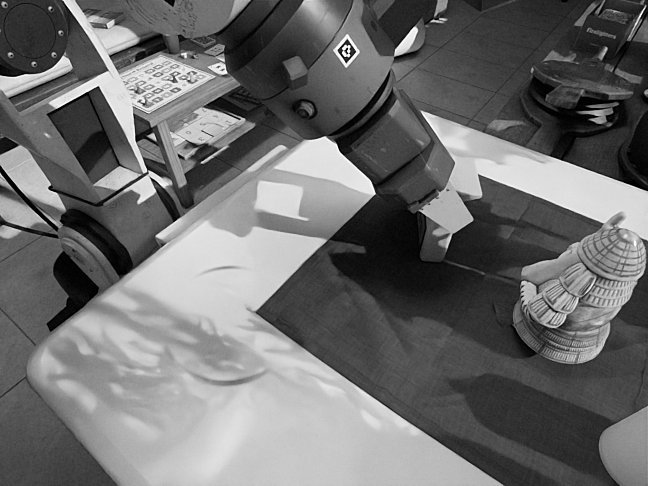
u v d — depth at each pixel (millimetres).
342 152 276
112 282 724
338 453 280
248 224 423
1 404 1157
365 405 301
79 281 1022
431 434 287
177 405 302
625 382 311
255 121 1794
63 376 317
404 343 333
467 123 2076
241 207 440
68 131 594
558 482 267
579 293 261
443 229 350
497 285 369
